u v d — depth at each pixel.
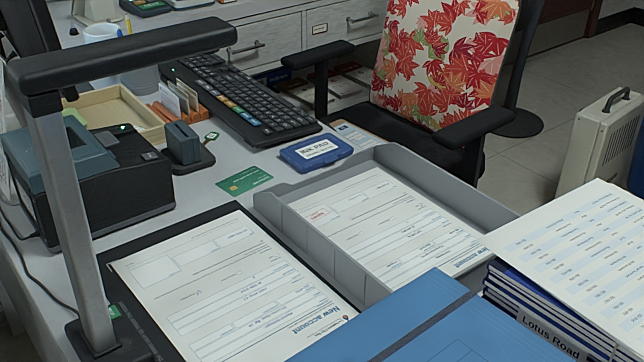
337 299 0.834
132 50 0.590
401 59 1.783
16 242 0.933
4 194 1.035
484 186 2.461
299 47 2.000
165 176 0.962
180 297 0.835
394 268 0.879
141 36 0.618
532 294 0.615
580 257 0.645
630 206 0.720
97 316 0.702
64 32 1.593
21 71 0.547
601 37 3.810
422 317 0.583
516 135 2.772
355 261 0.811
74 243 0.643
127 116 1.252
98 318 0.705
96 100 1.291
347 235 0.939
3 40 1.545
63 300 0.834
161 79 1.412
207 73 1.389
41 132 0.572
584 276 0.621
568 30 3.642
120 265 0.887
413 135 1.796
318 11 1.982
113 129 1.019
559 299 0.597
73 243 0.643
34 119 0.565
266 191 1.003
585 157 2.075
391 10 1.806
